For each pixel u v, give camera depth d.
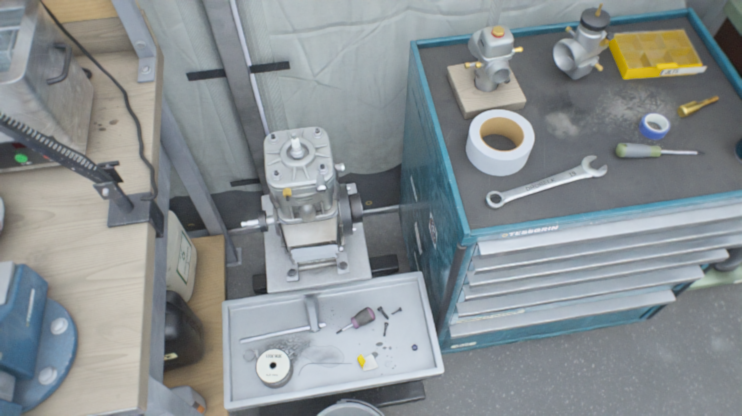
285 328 1.221
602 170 0.986
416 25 1.269
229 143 1.466
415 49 1.136
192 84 1.283
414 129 1.236
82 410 0.735
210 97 1.315
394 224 1.888
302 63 1.277
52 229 0.878
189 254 1.523
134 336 0.787
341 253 1.066
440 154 1.008
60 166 0.941
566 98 1.084
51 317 0.785
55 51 0.879
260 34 1.194
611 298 1.347
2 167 0.905
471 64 1.026
